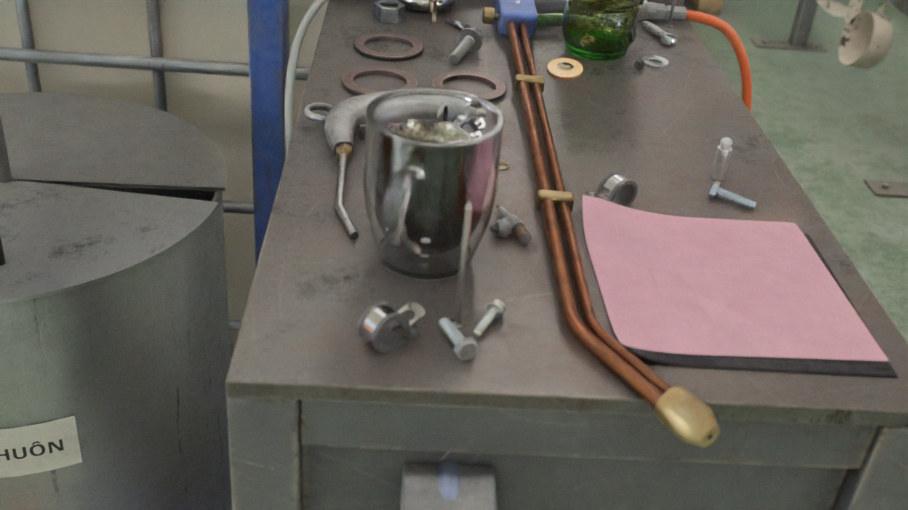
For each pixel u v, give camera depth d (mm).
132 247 890
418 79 935
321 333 587
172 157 1043
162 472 1019
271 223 690
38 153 1026
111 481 971
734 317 634
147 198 966
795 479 619
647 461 607
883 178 2671
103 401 918
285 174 753
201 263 968
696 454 589
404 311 591
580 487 618
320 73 928
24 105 1120
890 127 2980
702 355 598
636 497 624
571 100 922
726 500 628
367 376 557
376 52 974
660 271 674
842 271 698
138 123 1105
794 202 782
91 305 860
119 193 970
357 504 621
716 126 898
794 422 577
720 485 620
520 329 607
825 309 650
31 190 961
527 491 619
